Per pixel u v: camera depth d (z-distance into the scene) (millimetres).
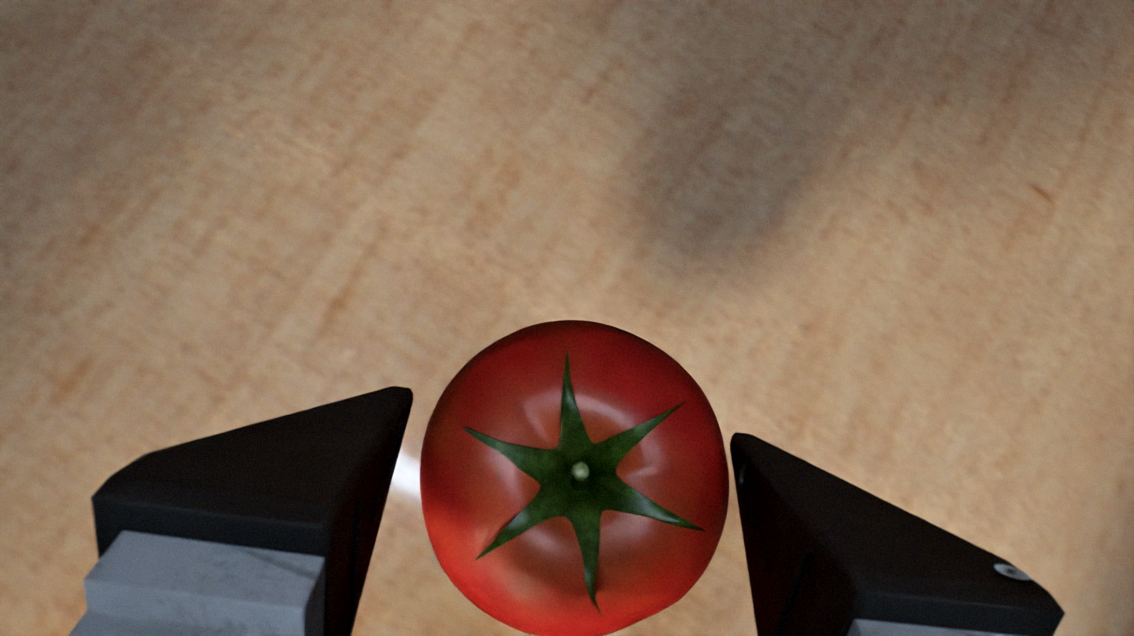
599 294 238
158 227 237
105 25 254
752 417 231
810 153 254
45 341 227
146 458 92
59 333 228
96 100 247
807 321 239
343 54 255
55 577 211
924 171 254
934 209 251
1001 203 252
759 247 244
